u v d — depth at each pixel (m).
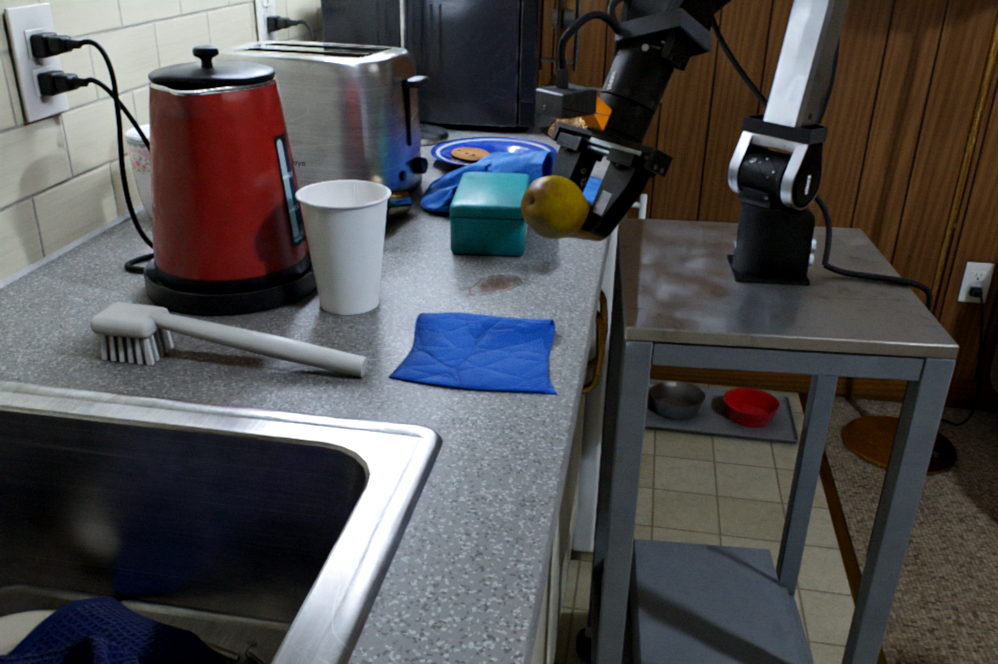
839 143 2.336
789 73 1.043
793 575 1.534
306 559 0.701
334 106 1.132
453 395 0.732
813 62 1.021
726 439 2.396
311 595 0.513
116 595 0.751
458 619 0.500
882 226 2.403
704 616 1.336
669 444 2.370
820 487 2.198
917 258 2.421
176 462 0.691
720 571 1.429
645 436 2.406
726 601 1.366
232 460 0.681
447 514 0.587
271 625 0.727
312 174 1.177
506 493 0.609
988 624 1.776
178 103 0.803
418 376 0.756
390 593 0.518
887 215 2.389
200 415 0.694
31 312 0.874
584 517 1.859
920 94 2.252
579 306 0.902
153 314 0.771
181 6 1.237
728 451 2.342
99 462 0.705
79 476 0.714
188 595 0.737
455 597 0.516
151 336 0.775
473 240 1.023
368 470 0.630
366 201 0.895
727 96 2.339
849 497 2.162
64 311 0.877
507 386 0.742
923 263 2.424
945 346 0.947
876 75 2.252
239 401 0.719
